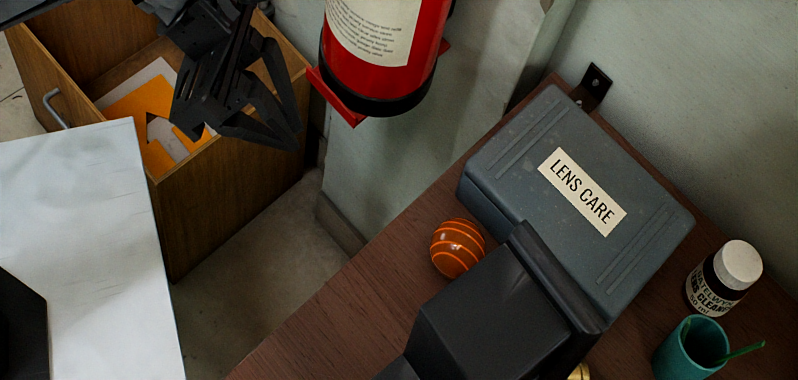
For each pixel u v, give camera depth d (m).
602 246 0.922
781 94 0.894
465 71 1.134
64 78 1.434
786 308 1.003
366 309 0.918
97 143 1.114
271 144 0.738
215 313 1.670
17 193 1.067
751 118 0.938
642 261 0.922
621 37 1.012
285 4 1.589
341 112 1.051
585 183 0.954
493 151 0.953
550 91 1.003
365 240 1.679
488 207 0.952
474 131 1.194
